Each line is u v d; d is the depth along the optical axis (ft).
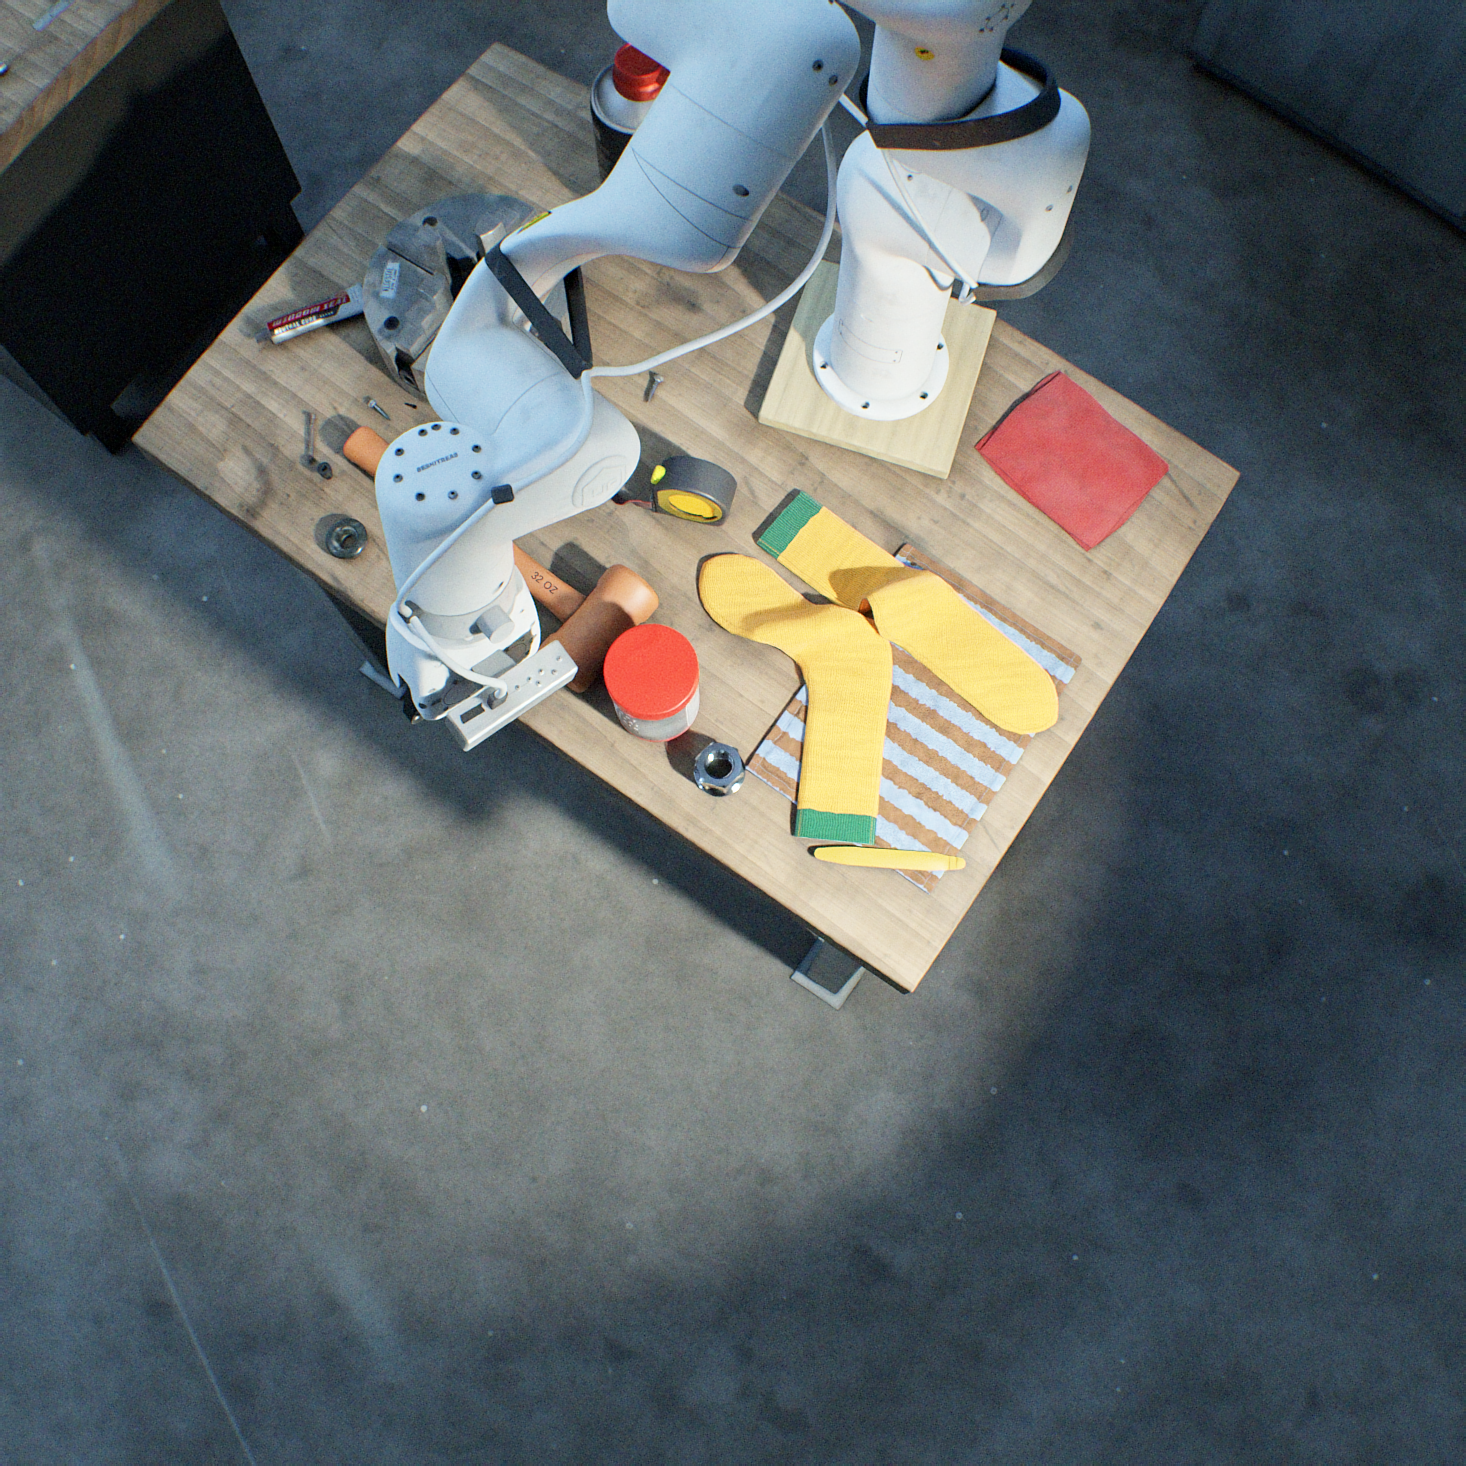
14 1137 6.262
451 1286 6.114
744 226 2.481
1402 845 6.609
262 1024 6.418
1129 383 7.245
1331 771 6.707
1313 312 7.372
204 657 6.879
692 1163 6.261
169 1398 5.952
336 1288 6.105
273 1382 5.985
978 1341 6.042
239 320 4.421
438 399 2.742
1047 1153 6.259
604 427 2.644
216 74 6.007
